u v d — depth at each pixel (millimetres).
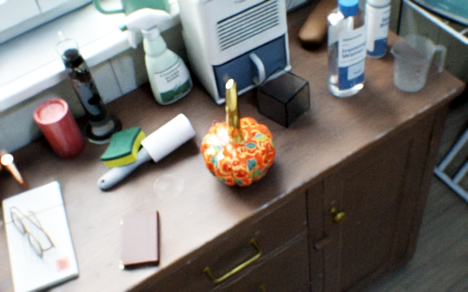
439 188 2108
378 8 1236
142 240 1103
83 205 1186
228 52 1206
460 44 2102
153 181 1202
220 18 1135
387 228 1601
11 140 1302
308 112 1267
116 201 1182
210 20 1127
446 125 2279
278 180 1165
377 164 1328
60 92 1291
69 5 1309
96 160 1255
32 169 1262
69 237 1133
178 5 1214
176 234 1117
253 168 1092
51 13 1297
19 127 1292
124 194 1190
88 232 1144
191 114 1305
